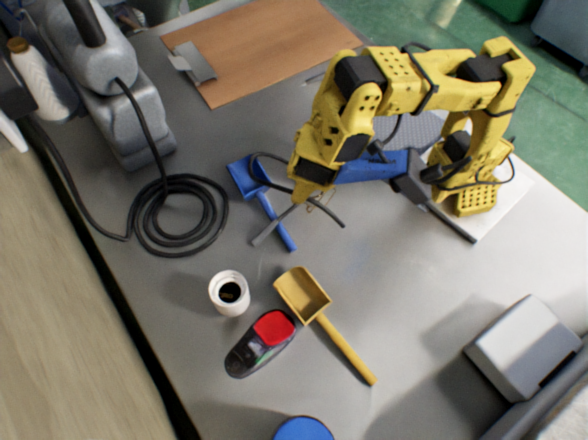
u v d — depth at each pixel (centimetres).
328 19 80.8
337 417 45.8
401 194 60.7
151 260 55.4
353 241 56.8
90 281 50.0
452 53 37.5
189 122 67.8
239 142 65.6
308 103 69.9
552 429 35.9
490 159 53.5
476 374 48.1
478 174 51.0
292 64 74.3
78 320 35.7
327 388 47.3
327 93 34.8
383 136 66.2
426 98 33.2
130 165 60.8
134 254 55.8
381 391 47.2
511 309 47.1
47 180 63.7
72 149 64.9
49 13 50.6
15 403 18.8
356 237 57.1
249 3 83.4
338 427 45.3
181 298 52.7
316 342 49.9
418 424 45.5
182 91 71.4
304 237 57.1
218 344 49.8
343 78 32.4
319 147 36.2
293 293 51.8
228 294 49.3
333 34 78.5
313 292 51.7
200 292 53.1
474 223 56.8
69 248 49.7
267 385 47.5
